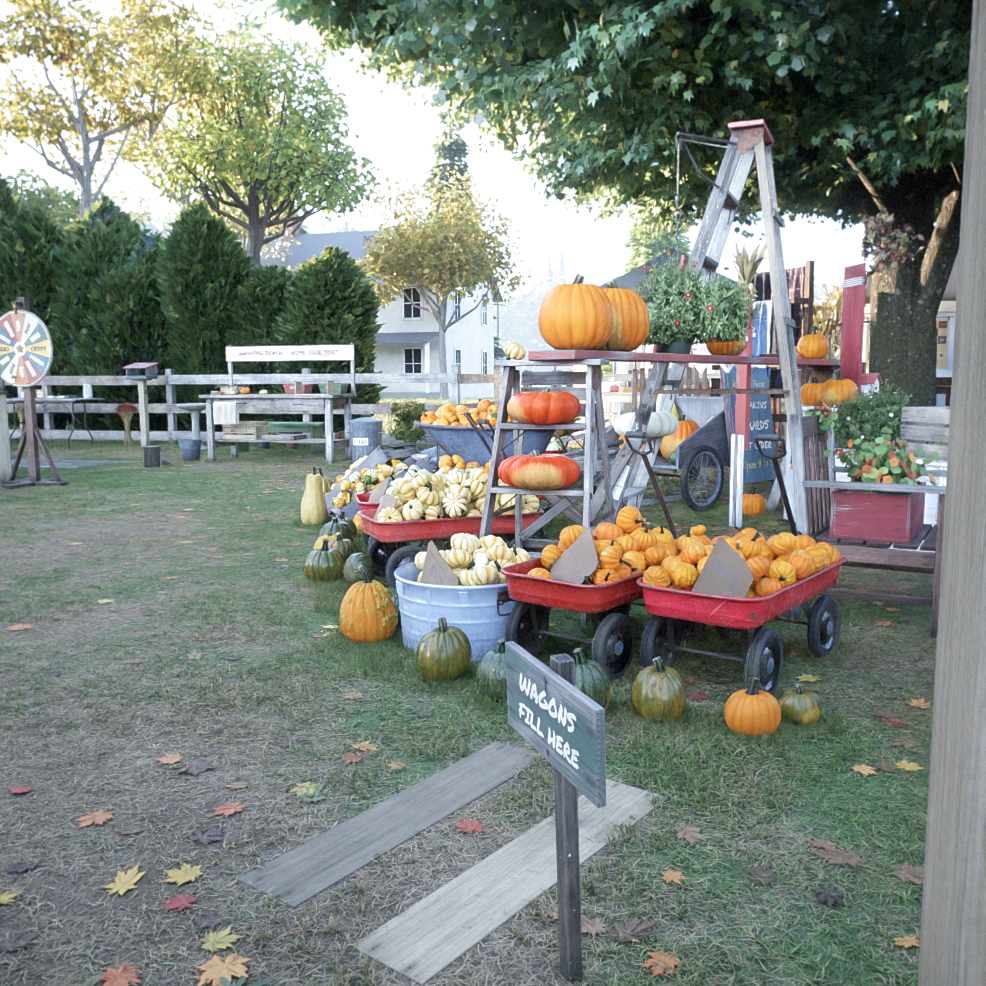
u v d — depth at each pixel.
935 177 8.629
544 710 1.474
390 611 3.495
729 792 2.239
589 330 3.877
